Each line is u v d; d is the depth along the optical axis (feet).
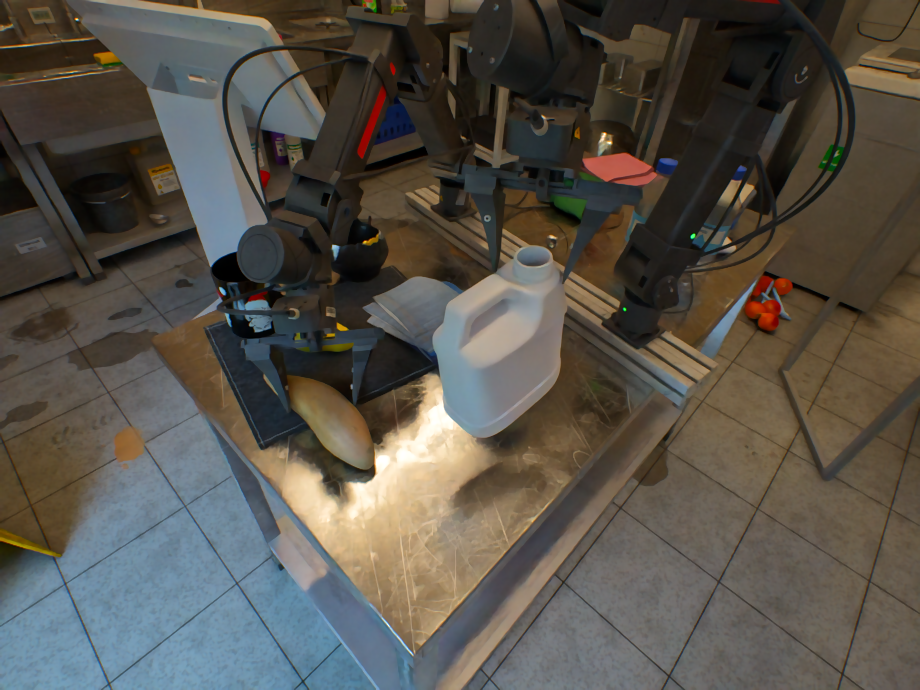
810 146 6.687
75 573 4.036
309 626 3.829
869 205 6.541
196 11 3.826
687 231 1.975
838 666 3.803
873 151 6.257
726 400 5.844
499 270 1.564
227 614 3.864
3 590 3.914
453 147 2.729
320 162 1.863
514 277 1.528
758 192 8.054
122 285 6.923
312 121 4.662
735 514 4.731
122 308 6.550
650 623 3.967
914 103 5.799
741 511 4.758
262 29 3.703
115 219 7.007
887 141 6.116
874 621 4.063
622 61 9.028
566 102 1.348
